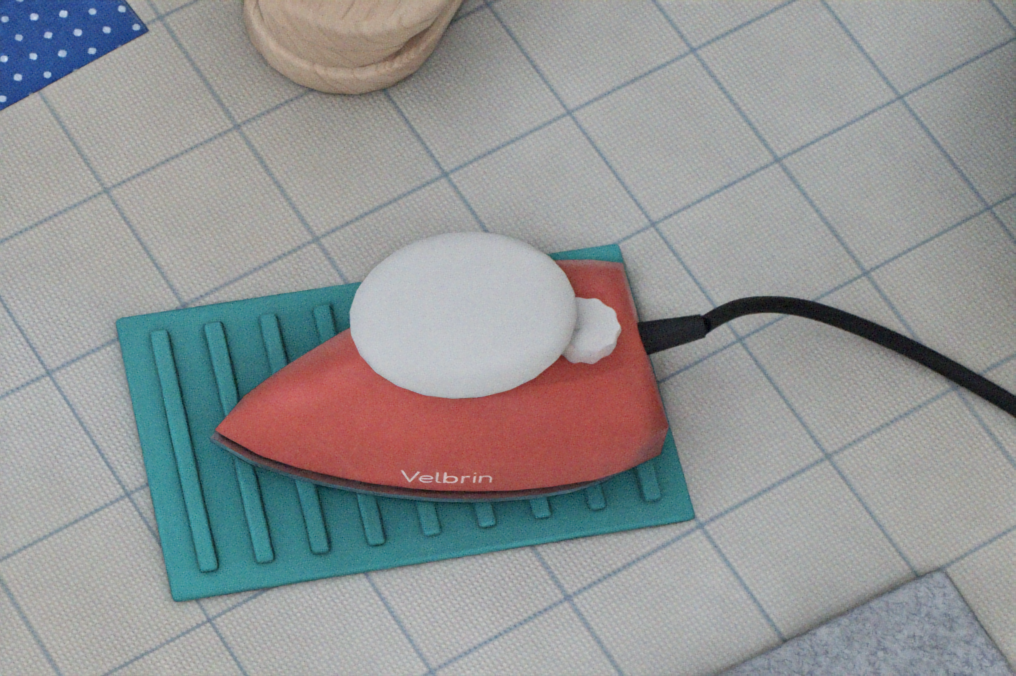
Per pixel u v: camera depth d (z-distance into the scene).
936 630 0.674
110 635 0.680
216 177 0.728
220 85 0.738
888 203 0.730
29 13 0.744
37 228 0.721
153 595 0.684
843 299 0.720
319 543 0.683
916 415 0.708
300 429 0.663
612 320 0.648
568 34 0.747
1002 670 0.670
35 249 0.719
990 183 0.733
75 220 0.722
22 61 0.739
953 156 0.736
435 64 0.742
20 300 0.713
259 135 0.733
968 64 0.747
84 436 0.700
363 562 0.685
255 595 0.685
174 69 0.740
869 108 0.741
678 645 0.683
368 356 0.616
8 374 0.705
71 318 0.712
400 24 0.698
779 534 0.695
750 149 0.735
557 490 0.684
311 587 0.686
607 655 0.682
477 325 0.609
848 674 0.669
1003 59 0.748
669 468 0.696
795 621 0.686
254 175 0.728
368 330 0.613
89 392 0.704
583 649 0.682
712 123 0.738
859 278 0.722
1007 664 0.672
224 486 0.691
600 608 0.686
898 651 0.672
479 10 0.749
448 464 0.664
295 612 0.684
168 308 0.713
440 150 0.733
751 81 0.743
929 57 0.747
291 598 0.685
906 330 0.717
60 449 0.698
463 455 0.660
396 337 0.609
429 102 0.738
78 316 0.712
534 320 0.610
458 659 0.680
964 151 0.737
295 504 0.690
